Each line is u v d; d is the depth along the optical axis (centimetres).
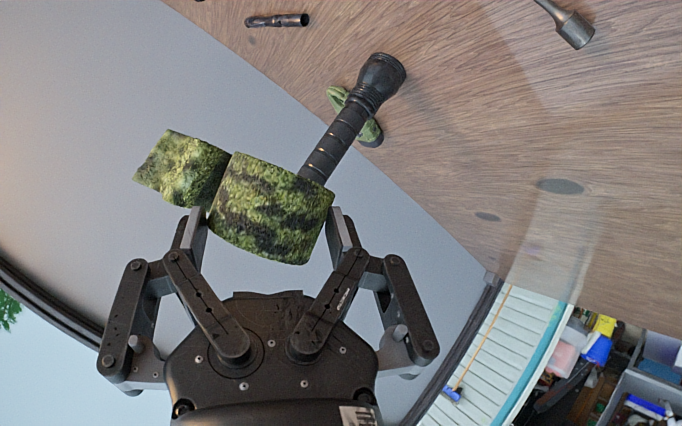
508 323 196.3
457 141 39.8
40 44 36.0
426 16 23.6
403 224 73.4
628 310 43.9
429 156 49.0
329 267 66.5
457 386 191.6
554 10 14.1
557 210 37.0
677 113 12.7
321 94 51.1
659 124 14.9
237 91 54.4
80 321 44.6
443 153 45.2
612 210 27.8
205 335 10.0
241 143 56.0
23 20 32.8
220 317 10.1
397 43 29.3
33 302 38.9
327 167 31.1
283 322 11.0
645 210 23.1
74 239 44.5
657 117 14.6
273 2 33.0
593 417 278.3
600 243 35.1
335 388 9.1
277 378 9.2
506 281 86.8
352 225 17.0
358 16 28.5
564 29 14.2
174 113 50.1
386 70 31.4
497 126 31.5
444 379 83.2
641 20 10.3
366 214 68.8
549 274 58.9
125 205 48.3
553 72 19.9
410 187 67.5
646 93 14.1
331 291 11.9
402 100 39.1
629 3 10.1
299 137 60.5
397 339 11.5
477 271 87.8
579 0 12.8
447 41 25.0
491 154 37.1
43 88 38.2
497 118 30.3
